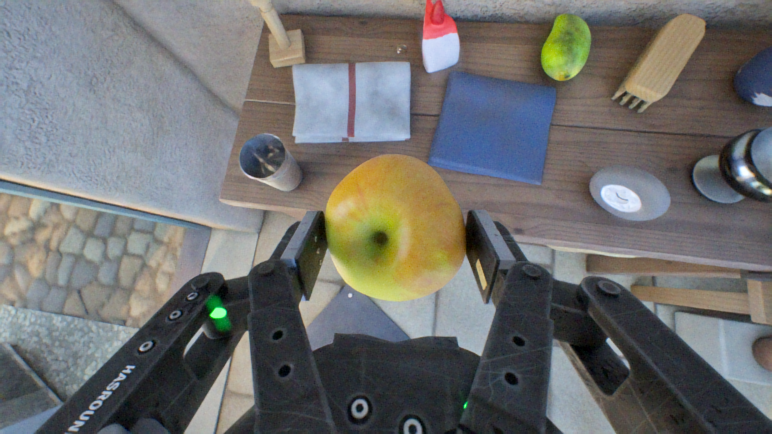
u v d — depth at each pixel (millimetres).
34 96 529
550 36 477
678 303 961
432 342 64
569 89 494
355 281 114
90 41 601
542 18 534
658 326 64
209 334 85
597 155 466
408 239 101
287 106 538
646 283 1162
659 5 495
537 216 455
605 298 71
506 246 93
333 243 116
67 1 555
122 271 1380
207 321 81
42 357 1328
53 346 1335
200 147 939
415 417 50
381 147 504
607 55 501
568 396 1105
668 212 439
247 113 543
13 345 1352
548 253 1220
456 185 477
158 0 624
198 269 1340
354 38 556
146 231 1421
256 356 55
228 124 1068
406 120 489
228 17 643
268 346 57
